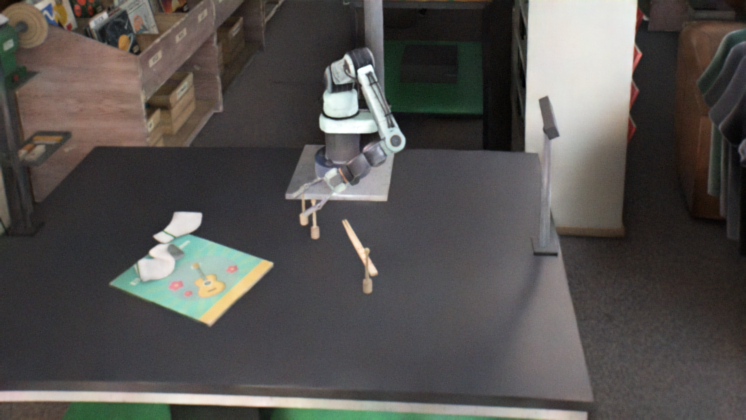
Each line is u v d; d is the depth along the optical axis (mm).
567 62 3207
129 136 3663
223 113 4735
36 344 1614
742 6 6353
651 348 2784
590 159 3329
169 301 1716
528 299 1709
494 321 1644
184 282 1777
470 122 4541
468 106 4226
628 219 3561
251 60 5581
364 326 1636
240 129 4516
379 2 2105
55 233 1995
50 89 3623
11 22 3226
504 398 1453
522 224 1984
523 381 1486
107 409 2285
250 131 4487
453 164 2285
